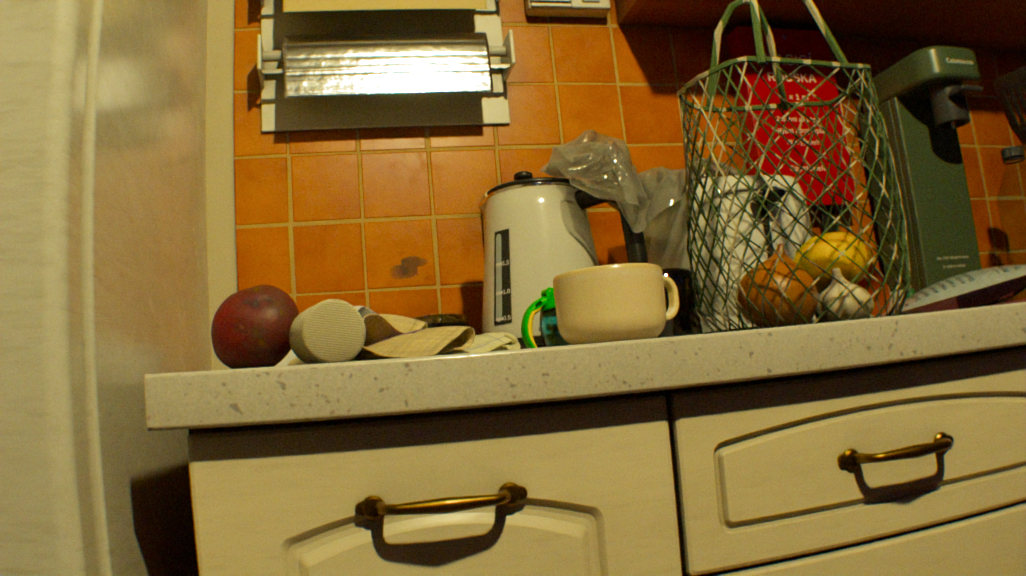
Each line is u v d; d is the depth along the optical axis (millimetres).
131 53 643
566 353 589
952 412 672
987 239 1395
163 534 657
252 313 628
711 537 610
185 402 531
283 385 546
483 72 1160
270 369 546
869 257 774
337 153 1180
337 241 1159
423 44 1154
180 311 834
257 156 1156
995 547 662
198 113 1012
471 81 1154
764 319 689
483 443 587
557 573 583
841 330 638
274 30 1181
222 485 545
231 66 1172
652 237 1029
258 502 549
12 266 446
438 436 582
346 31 1203
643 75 1299
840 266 763
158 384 529
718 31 825
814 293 724
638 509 602
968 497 663
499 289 969
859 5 1270
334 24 1201
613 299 643
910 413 663
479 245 1200
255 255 1133
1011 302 726
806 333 631
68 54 478
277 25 1183
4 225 449
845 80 1380
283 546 548
